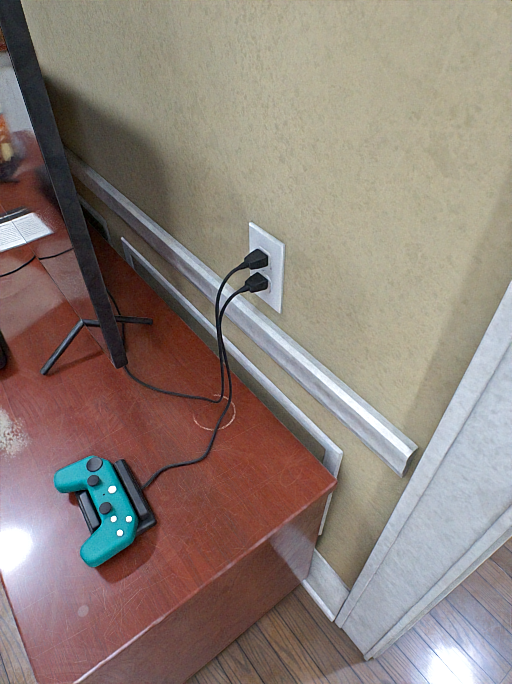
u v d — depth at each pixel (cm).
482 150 30.7
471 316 37.7
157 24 56.1
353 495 70.6
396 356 47.8
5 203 101.6
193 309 90.5
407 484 56.8
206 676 95.6
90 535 61.2
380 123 36.4
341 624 99.4
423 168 35.1
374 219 41.7
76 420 74.9
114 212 106.5
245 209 59.0
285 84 43.0
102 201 110.5
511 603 104.8
